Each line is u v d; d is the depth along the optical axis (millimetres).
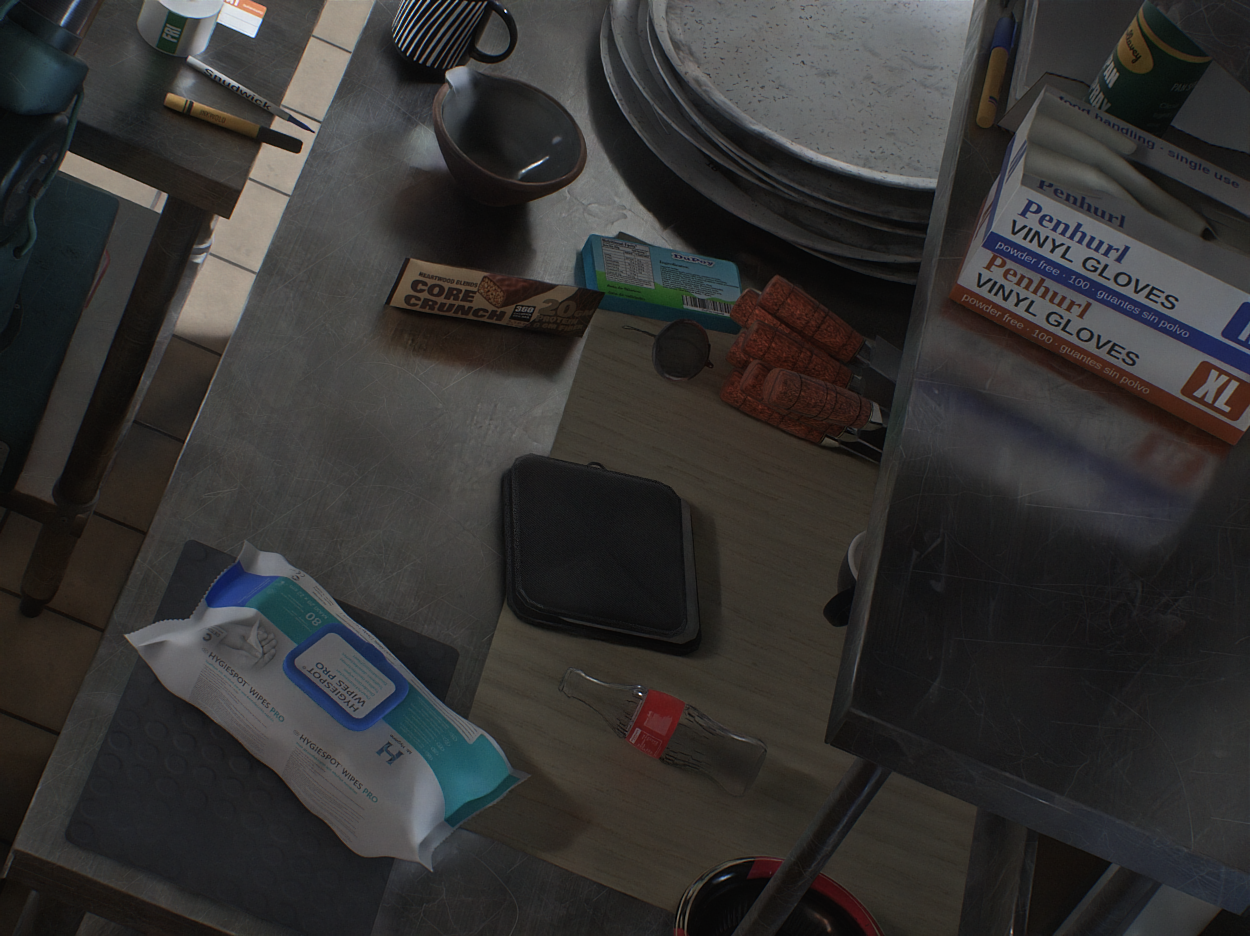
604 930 2584
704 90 3190
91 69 3187
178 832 2492
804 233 3174
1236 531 2410
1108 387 2462
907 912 2709
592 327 3023
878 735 2165
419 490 2814
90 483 3514
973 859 2775
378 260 2978
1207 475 2439
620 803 2671
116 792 2495
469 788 2559
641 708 2683
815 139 3186
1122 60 2472
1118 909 2301
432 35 3124
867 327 3167
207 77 3241
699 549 2890
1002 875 2721
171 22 3212
